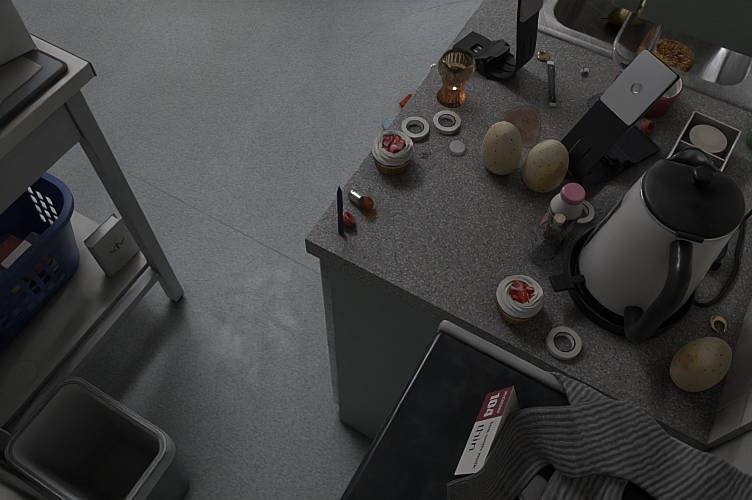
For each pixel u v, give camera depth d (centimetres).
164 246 200.0
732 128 102.4
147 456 165.9
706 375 77.7
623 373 85.4
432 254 94.4
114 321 164.9
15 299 150.6
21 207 171.8
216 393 176.1
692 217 71.6
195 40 248.1
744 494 57.1
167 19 254.0
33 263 149.2
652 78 87.2
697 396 84.0
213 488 163.3
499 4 123.6
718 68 140.0
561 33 119.2
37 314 163.1
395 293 93.8
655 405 83.2
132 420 134.5
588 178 100.7
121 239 164.1
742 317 90.0
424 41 250.3
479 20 121.1
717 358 76.5
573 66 115.2
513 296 85.5
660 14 41.3
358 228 96.5
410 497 56.9
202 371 179.3
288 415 173.4
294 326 186.9
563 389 61.8
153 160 217.4
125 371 178.9
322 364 181.0
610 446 57.8
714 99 111.7
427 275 92.5
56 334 160.4
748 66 116.8
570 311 90.0
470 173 102.3
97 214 205.7
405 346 107.6
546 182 95.9
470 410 61.0
